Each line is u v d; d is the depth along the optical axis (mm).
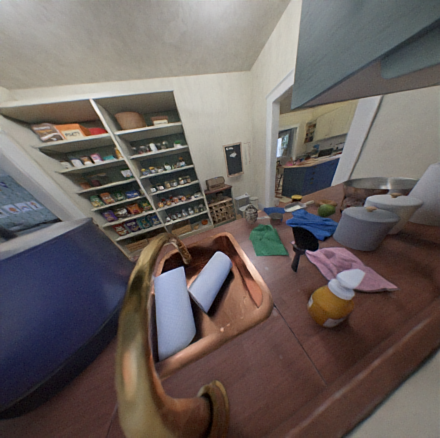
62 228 239
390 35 129
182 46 1113
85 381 232
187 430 92
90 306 242
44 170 1174
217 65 1414
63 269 213
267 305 278
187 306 355
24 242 191
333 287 191
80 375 241
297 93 239
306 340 215
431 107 582
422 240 339
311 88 212
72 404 209
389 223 288
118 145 1267
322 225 481
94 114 1272
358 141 845
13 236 217
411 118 640
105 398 207
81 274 236
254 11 983
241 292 445
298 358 199
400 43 126
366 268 298
